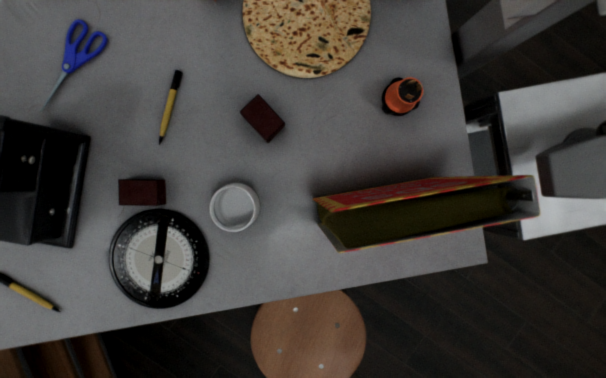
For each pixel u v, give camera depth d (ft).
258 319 3.503
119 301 2.557
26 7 2.484
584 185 1.615
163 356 5.230
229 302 2.565
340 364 3.529
